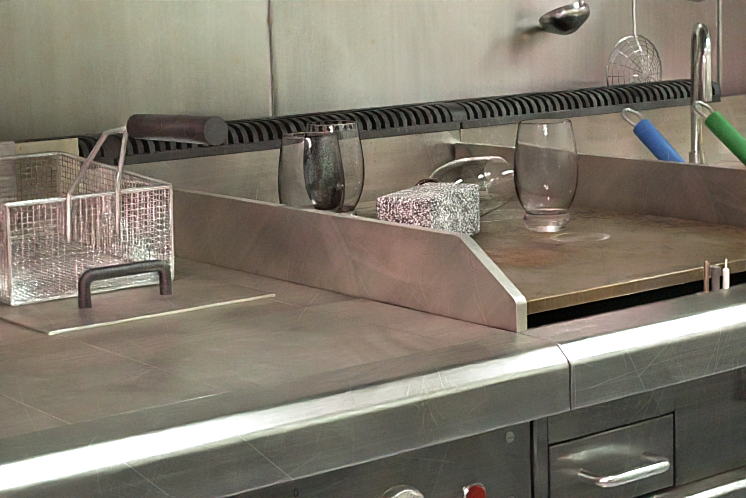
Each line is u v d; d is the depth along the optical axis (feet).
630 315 5.432
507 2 9.309
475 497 5.079
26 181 6.825
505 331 5.247
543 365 4.992
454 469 5.050
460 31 9.125
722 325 5.467
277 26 8.396
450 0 9.059
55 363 5.008
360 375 4.745
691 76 9.126
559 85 9.619
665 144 7.958
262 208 6.326
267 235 6.322
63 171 6.873
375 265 5.791
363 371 4.787
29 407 4.496
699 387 5.692
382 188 8.134
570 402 5.073
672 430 5.632
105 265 6.050
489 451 5.129
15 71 7.559
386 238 5.720
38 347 5.238
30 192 6.869
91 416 4.380
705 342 5.413
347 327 5.389
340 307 5.714
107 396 4.587
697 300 5.635
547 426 5.272
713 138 9.556
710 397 5.733
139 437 4.213
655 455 5.514
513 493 5.211
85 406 4.486
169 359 5.016
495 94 9.329
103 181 7.202
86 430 4.250
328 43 8.598
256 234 6.383
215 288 6.080
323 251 6.035
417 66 8.970
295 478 4.466
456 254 5.426
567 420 5.321
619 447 5.482
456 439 4.808
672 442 5.639
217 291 6.020
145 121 5.512
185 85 8.109
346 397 4.587
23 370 4.930
